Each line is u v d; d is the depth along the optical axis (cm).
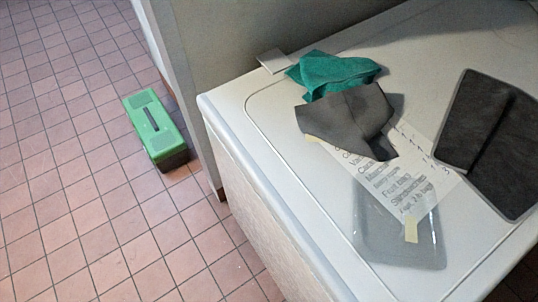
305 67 71.7
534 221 54.4
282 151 62.2
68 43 210.7
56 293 123.3
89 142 164.7
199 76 77.9
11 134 167.2
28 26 221.2
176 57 69.0
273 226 65.0
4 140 164.9
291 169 59.7
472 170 59.7
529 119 67.2
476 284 48.5
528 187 57.9
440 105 69.5
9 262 129.7
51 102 180.4
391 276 49.1
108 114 175.7
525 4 93.0
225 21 69.8
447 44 81.7
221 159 82.4
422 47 80.8
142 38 214.1
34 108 177.7
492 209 55.6
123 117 174.5
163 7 58.4
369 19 87.5
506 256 50.9
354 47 80.4
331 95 67.2
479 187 57.8
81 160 158.4
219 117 66.7
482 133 63.5
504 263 50.3
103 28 220.3
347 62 73.6
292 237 54.0
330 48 80.1
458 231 53.3
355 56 78.4
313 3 82.3
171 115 175.6
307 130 63.4
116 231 137.9
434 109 68.8
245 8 70.3
